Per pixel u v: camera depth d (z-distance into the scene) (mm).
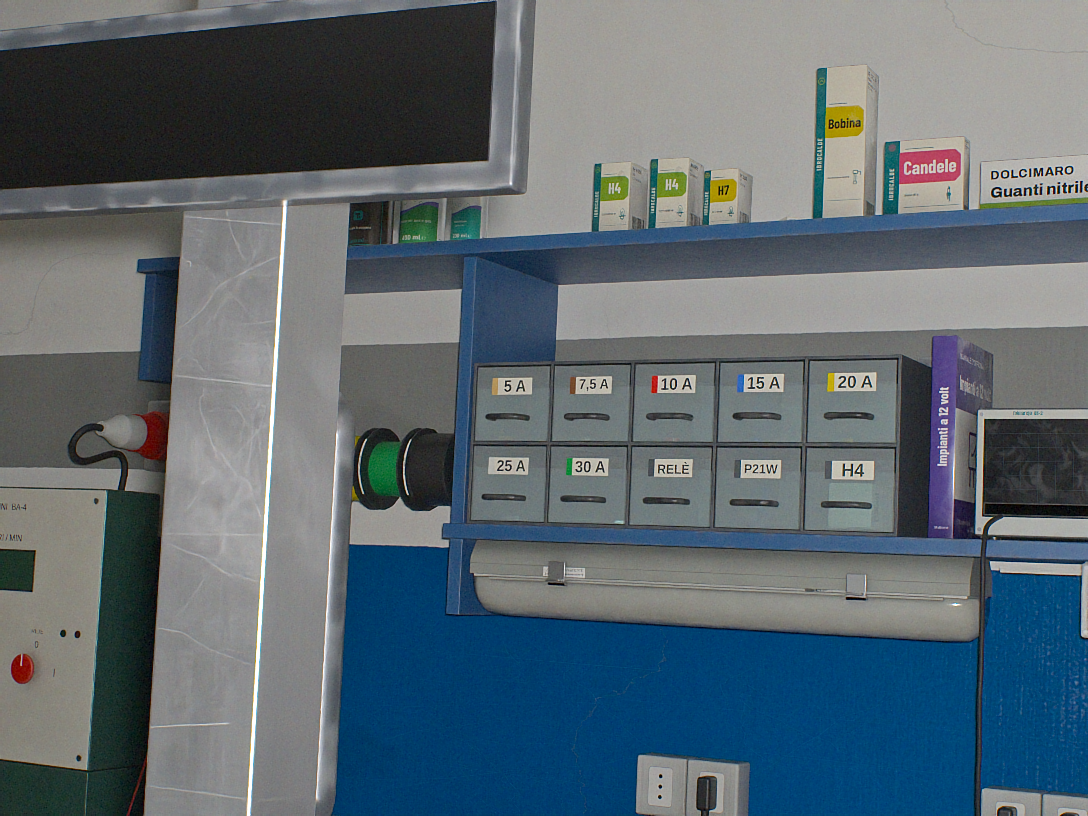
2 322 3071
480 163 633
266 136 670
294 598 689
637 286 2481
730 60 2449
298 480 691
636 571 2158
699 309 2431
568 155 2558
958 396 2034
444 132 639
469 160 633
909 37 2327
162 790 676
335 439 718
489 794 2508
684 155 2467
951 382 2030
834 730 2275
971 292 2250
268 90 672
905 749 2228
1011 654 2177
